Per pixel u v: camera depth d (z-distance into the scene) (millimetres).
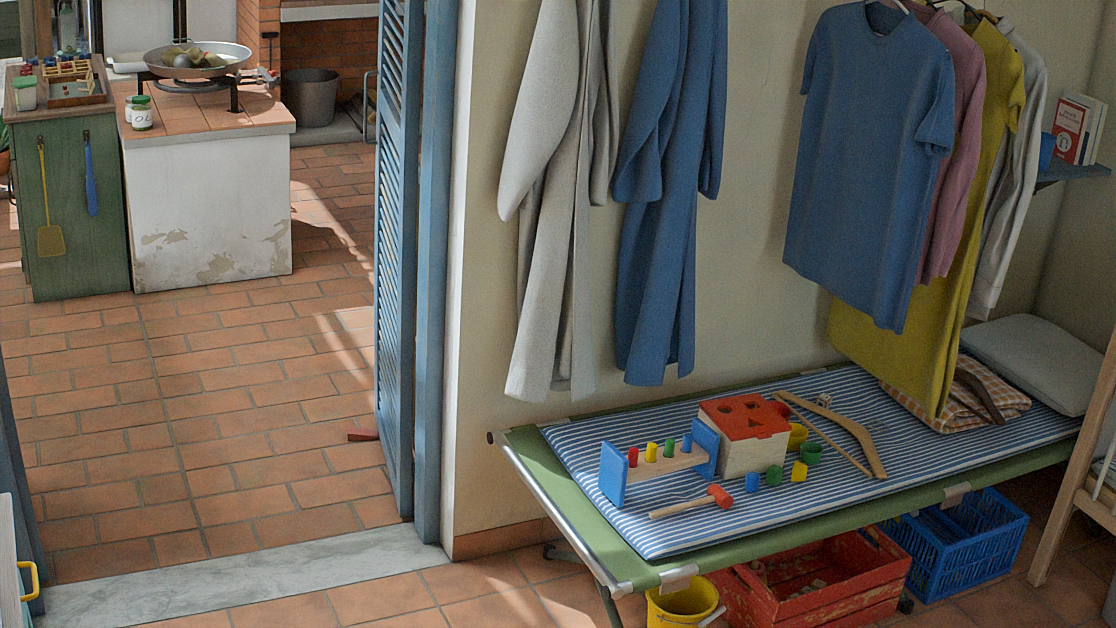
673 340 2685
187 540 2849
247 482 3112
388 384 3111
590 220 2598
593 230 2614
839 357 3179
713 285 2848
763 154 2732
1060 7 2972
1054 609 2824
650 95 2387
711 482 2559
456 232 2507
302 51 5986
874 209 2465
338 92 6186
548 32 2213
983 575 2950
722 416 2587
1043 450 2792
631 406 2846
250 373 3649
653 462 2480
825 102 2571
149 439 3250
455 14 2326
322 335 3923
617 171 2502
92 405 3380
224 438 3301
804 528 2438
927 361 2707
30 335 3737
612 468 2430
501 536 2911
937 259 2419
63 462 3097
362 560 2854
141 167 3881
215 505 2999
